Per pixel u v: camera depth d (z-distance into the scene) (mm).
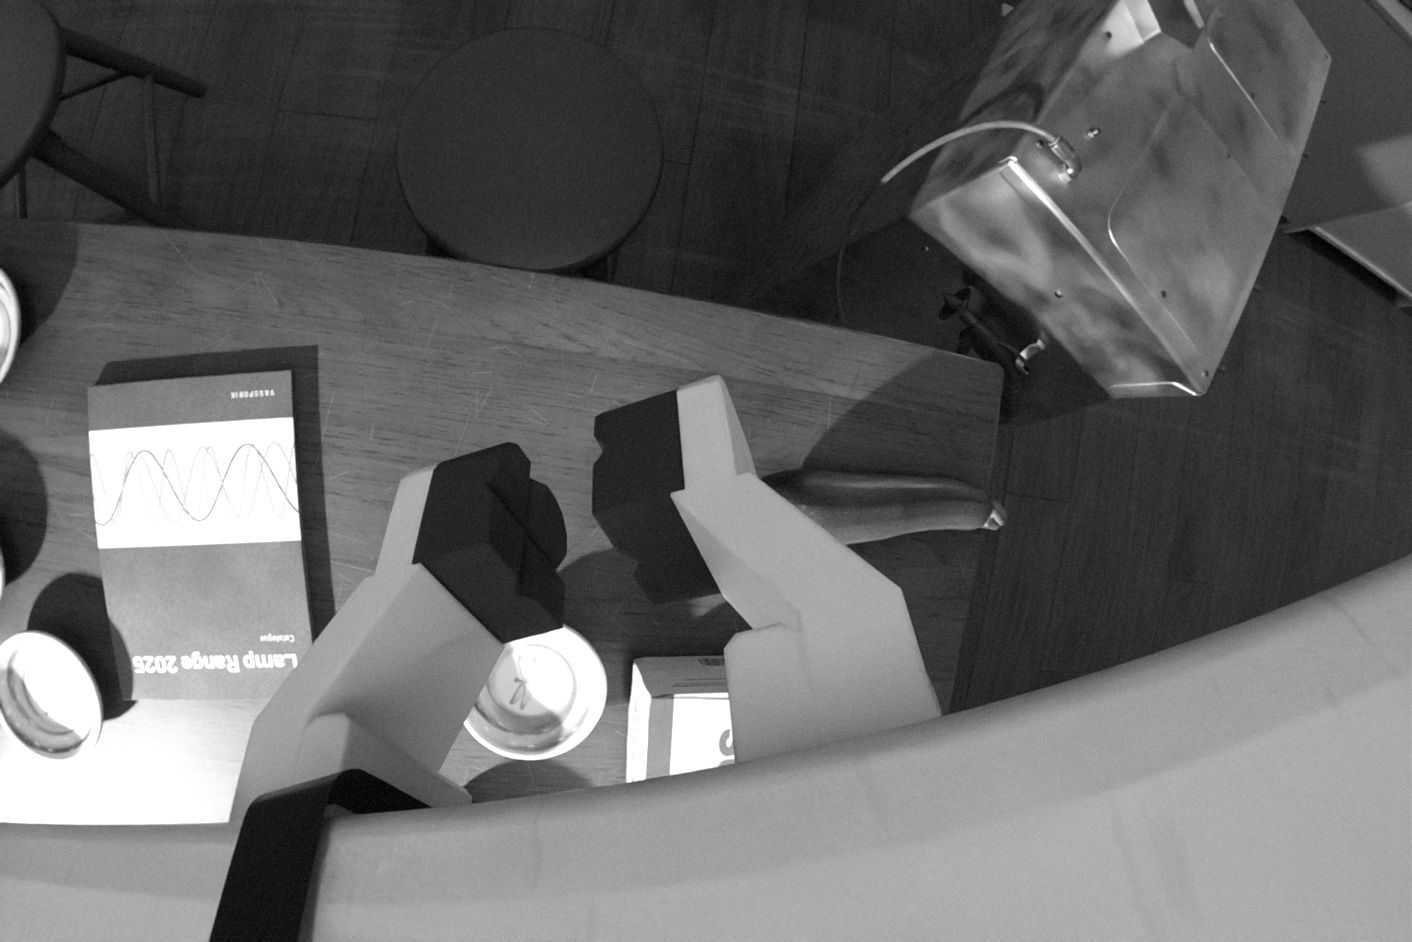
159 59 964
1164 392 476
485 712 435
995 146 437
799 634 50
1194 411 1465
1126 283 418
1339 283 1588
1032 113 408
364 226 1077
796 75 1204
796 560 55
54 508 375
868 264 638
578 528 450
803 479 431
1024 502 1371
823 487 430
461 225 691
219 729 410
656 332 450
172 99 979
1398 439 1717
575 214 715
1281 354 1533
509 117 693
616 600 459
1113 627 1455
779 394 470
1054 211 405
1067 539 1403
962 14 1265
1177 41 397
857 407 483
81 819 389
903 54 1244
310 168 1048
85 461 379
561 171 709
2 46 549
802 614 51
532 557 80
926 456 497
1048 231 426
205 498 392
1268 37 444
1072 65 401
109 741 393
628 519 68
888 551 496
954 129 571
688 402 73
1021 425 707
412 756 72
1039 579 1395
